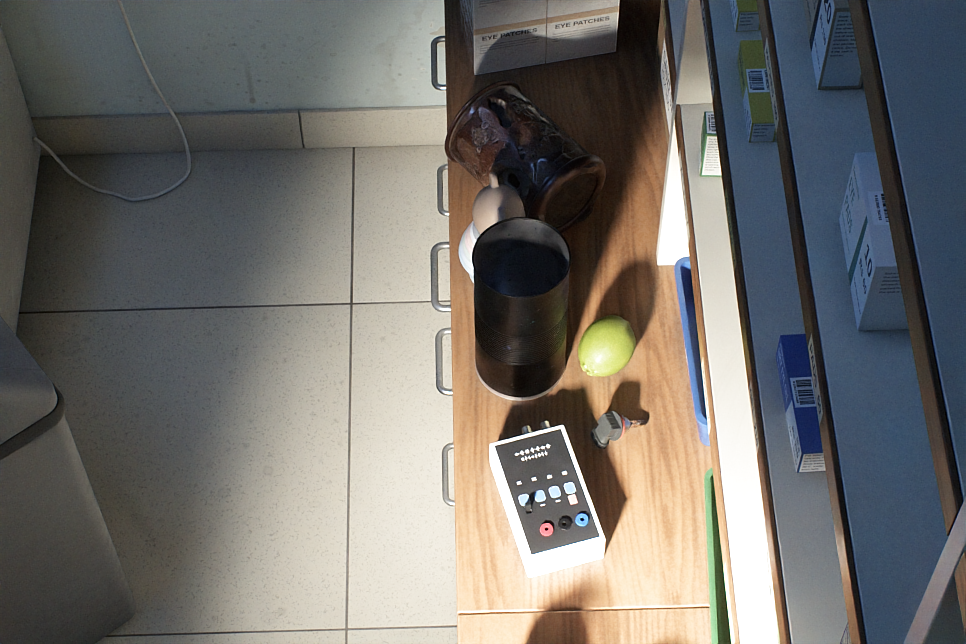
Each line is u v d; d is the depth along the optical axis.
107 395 3.105
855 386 1.162
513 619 1.908
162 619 2.877
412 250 3.262
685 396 2.053
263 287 3.222
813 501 1.388
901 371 1.168
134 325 3.182
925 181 0.949
